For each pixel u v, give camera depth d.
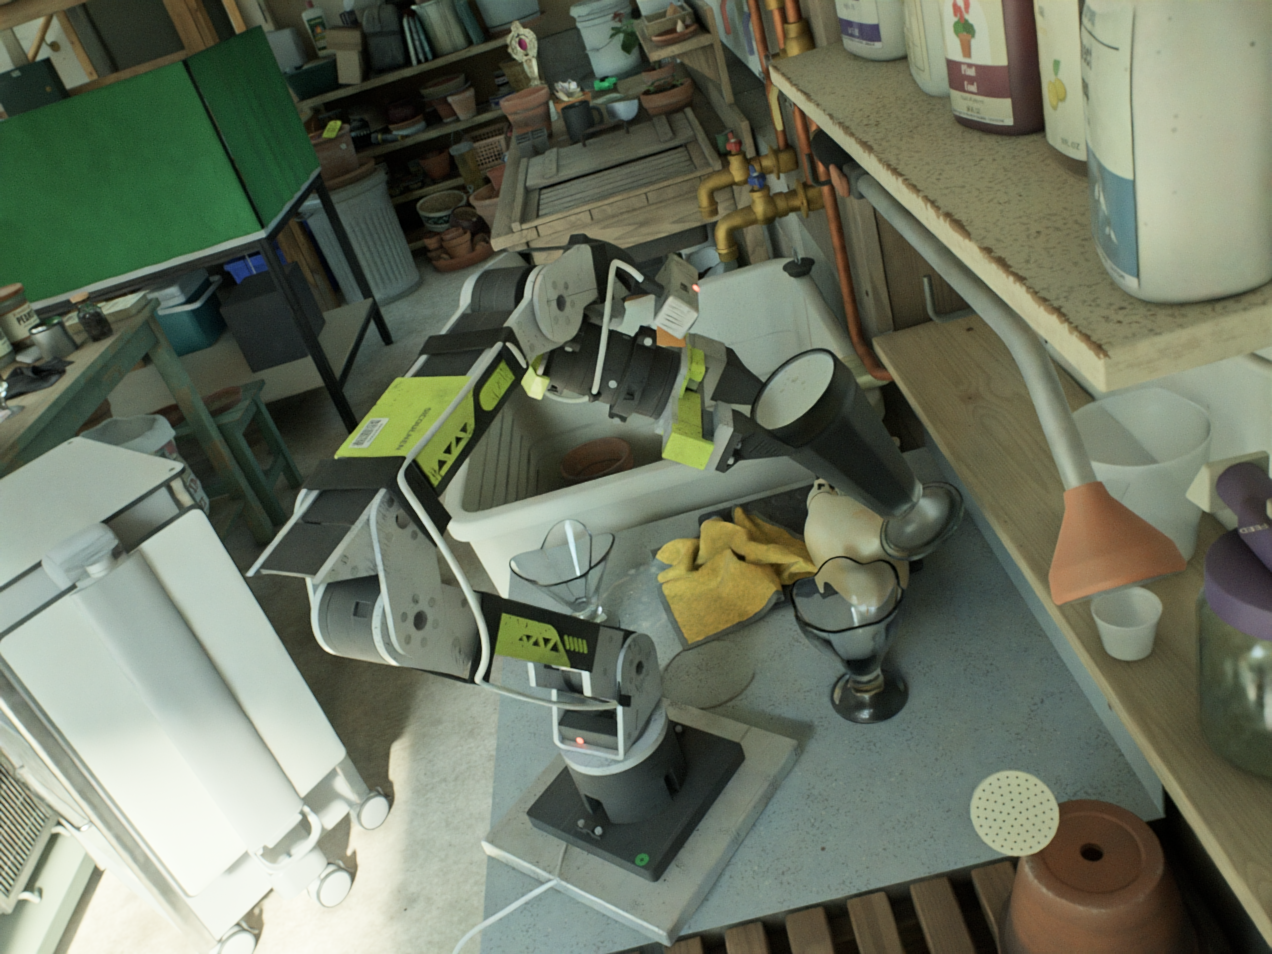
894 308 1.223
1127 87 0.369
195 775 1.676
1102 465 0.889
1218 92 0.355
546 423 1.872
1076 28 0.490
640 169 2.486
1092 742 0.835
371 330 4.873
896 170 0.638
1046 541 0.826
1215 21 0.347
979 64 0.622
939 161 0.630
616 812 0.850
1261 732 0.624
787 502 1.239
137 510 1.652
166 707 1.610
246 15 5.643
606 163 2.563
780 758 0.889
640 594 1.174
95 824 1.661
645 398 0.786
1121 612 0.739
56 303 3.502
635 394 0.781
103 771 1.560
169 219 3.373
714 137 2.526
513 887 0.875
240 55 3.661
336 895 1.952
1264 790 0.592
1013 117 0.618
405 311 4.973
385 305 5.147
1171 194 0.378
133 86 3.169
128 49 5.914
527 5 5.379
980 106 0.638
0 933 2.031
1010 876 0.756
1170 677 0.678
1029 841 0.575
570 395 1.850
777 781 0.881
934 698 0.921
